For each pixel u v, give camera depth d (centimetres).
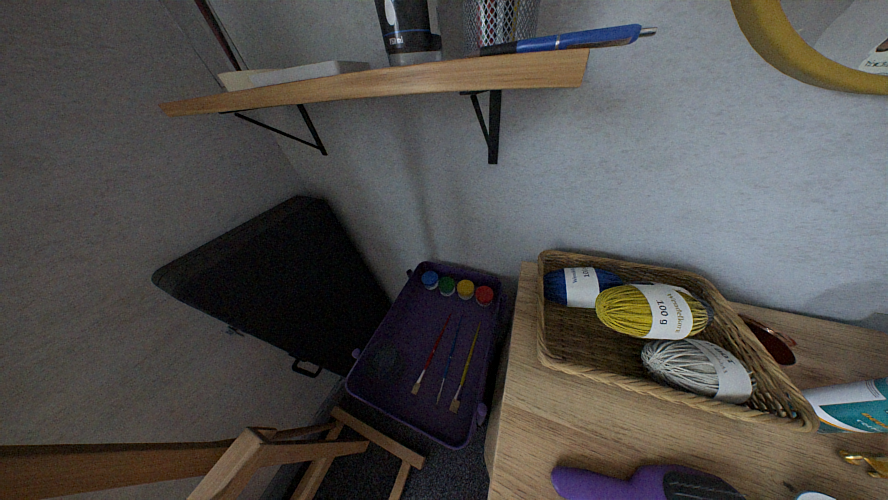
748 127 23.3
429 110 35.8
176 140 38.5
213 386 50.1
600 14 21.6
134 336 37.1
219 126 44.0
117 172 32.8
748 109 22.3
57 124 27.4
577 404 28.0
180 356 43.6
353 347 82.3
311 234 57.2
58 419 30.7
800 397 20.8
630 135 28.2
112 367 35.1
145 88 34.0
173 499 45.1
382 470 77.2
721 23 19.1
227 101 24.7
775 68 19.7
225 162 46.1
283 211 52.7
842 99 19.3
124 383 36.7
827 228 26.8
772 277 34.1
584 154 32.1
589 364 31.5
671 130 26.2
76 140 29.0
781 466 21.6
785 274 33.0
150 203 36.8
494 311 57.5
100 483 21.7
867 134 20.2
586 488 20.9
